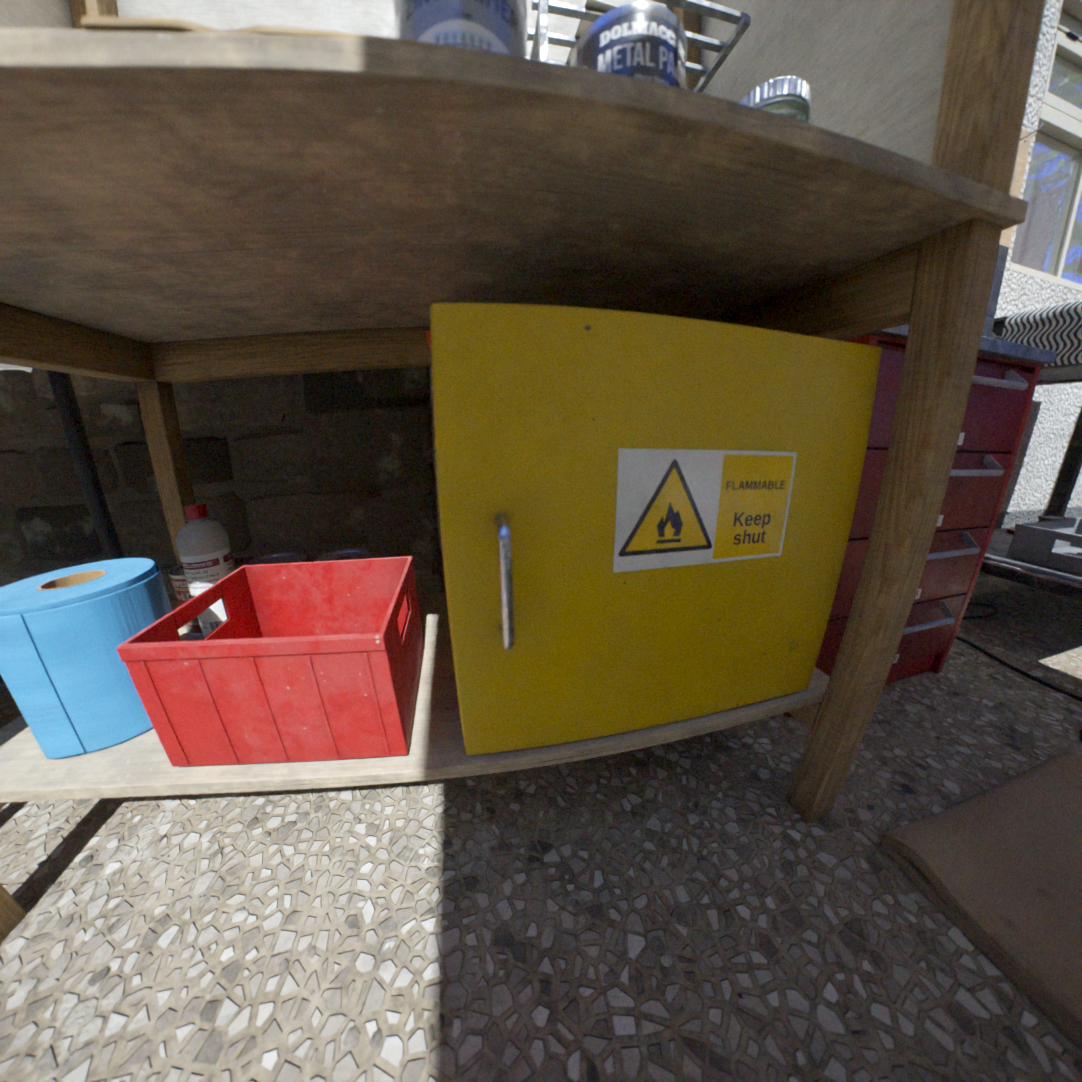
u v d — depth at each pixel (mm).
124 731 348
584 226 316
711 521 336
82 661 315
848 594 582
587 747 380
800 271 378
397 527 859
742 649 390
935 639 680
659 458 311
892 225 270
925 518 322
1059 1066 218
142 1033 252
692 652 376
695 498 327
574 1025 276
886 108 319
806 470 342
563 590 329
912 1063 233
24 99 141
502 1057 257
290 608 510
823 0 356
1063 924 292
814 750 440
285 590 502
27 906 327
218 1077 234
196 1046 249
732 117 189
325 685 322
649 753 596
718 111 187
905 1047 242
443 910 370
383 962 320
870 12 313
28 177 187
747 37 470
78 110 152
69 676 309
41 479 692
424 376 780
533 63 166
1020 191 868
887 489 345
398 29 205
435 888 394
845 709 398
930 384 295
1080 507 1374
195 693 302
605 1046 262
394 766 353
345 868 410
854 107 349
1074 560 676
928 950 299
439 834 462
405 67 158
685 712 401
